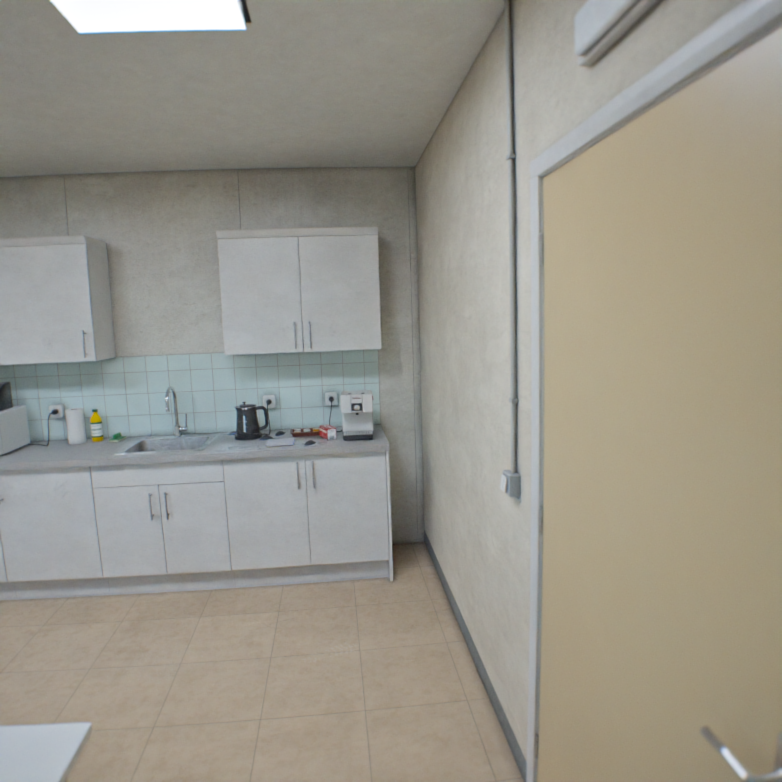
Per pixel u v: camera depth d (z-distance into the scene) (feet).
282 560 11.276
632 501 3.811
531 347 5.654
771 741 2.530
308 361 12.713
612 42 3.661
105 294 11.832
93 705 7.859
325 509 11.235
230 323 11.394
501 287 6.554
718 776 2.919
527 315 5.725
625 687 3.964
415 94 8.264
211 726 7.440
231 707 7.825
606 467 4.175
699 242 2.974
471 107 7.441
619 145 3.742
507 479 6.203
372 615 10.256
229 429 12.720
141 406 12.455
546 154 4.884
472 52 6.920
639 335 3.636
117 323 12.199
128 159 10.923
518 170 5.758
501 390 6.748
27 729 4.171
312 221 12.359
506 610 6.899
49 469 10.581
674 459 3.303
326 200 12.333
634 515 3.790
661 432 3.430
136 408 12.449
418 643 9.312
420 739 7.122
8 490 10.547
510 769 6.557
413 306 12.820
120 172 11.814
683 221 3.102
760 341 2.566
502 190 6.324
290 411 12.811
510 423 6.454
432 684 8.231
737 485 2.763
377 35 6.415
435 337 10.922
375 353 12.845
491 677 7.732
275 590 11.318
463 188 8.123
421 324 12.553
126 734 7.278
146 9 5.423
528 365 5.766
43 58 6.479
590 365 4.371
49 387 12.195
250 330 11.452
